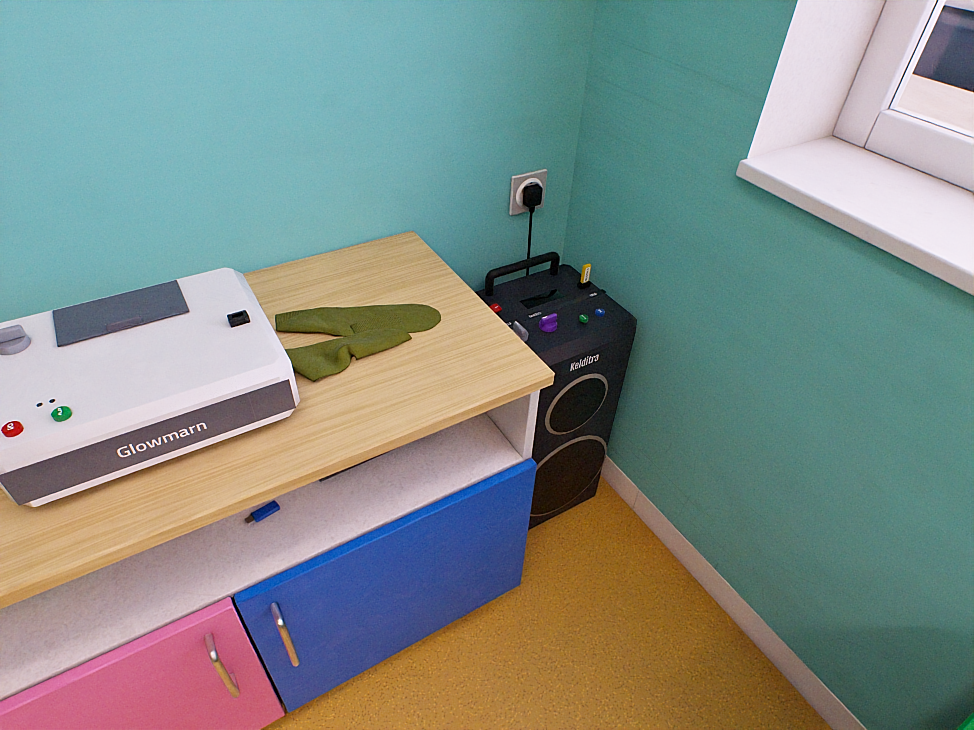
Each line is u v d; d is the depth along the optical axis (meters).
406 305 0.997
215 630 0.848
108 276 0.946
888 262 0.813
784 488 1.094
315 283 1.038
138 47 0.798
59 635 0.795
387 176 1.093
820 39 0.871
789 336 0.982
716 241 1.046
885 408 0.882
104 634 0.798
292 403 0.772
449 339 0.940
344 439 0.783
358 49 0.941
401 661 1.246
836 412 0.953
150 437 0.693
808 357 0.964
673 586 1.390
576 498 1.498
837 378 0.933
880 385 0.877
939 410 0.818
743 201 0.975
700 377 1.186
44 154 0.813
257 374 0.728
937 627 0.923
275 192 1.005
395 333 0.926
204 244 0.994
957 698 0.933
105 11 0.760
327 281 1.043
